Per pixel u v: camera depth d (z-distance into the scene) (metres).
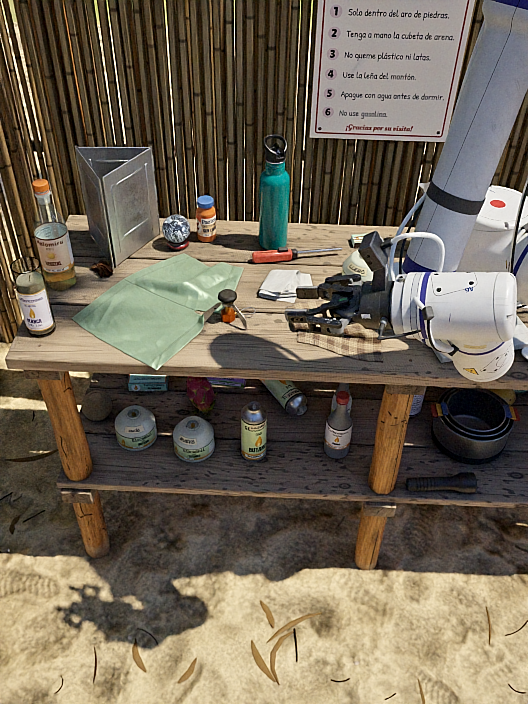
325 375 1.443
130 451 1.861
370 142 1.756
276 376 1.451
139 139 1.777
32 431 2.377
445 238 1.088
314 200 1.875
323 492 1.773
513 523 2.142
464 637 1.872
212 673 1.791
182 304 1.587
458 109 1.024
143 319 1.545
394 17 1.538
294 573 2.003
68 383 1.583
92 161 1.658
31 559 2.021
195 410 1.961
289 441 1.901
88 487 1.789
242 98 1.696
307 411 1.978
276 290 1.597
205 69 1.651
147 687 1.765
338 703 1.742
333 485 1.790
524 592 1.973
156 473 1.809
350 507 2.177
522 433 1.931
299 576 1.996
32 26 1.610
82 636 1.858
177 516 2.137
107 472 1.808
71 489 1.795
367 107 1.677
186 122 1.741
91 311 1.565
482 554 2.062
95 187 1.576
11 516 2.130
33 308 1.443
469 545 2.082
